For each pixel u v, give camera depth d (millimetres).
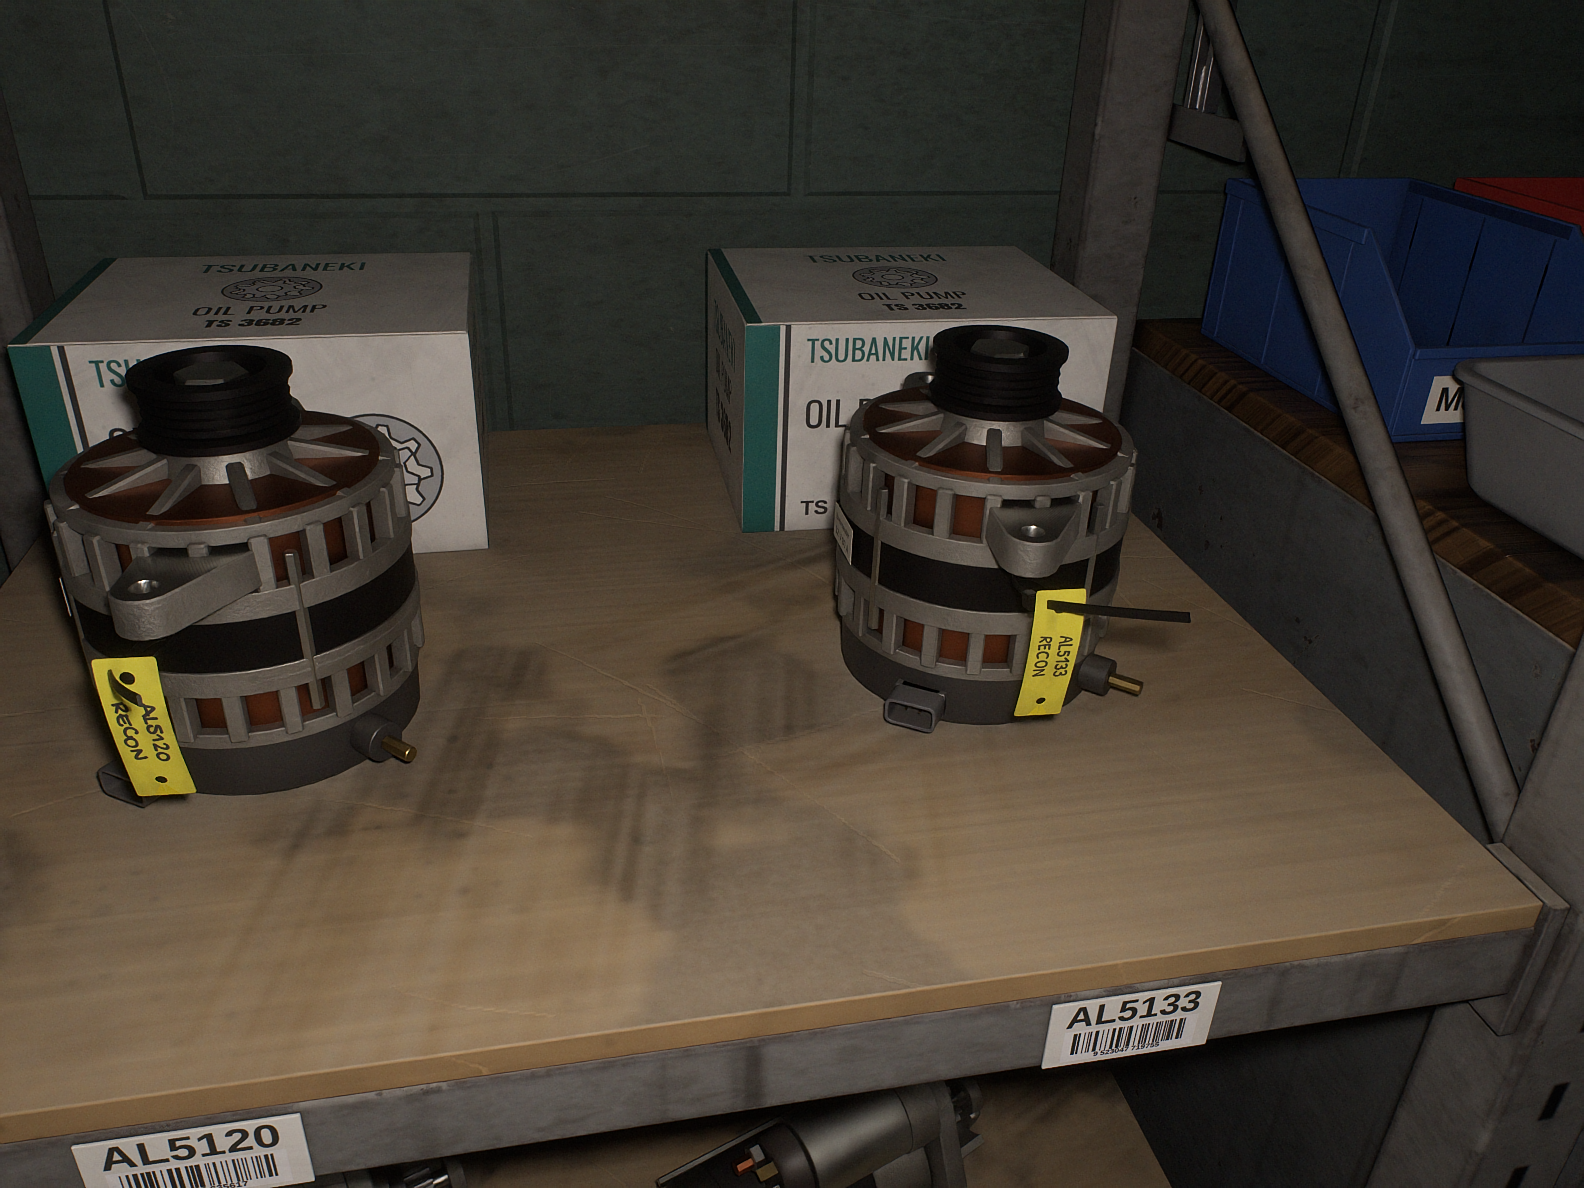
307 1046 366
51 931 403
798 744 510
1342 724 537
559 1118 388
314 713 459
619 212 784
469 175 754
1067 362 671
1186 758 511
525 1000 384
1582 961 446
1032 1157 752
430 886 428
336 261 709
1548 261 690
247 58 700
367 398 604
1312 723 537
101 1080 353
